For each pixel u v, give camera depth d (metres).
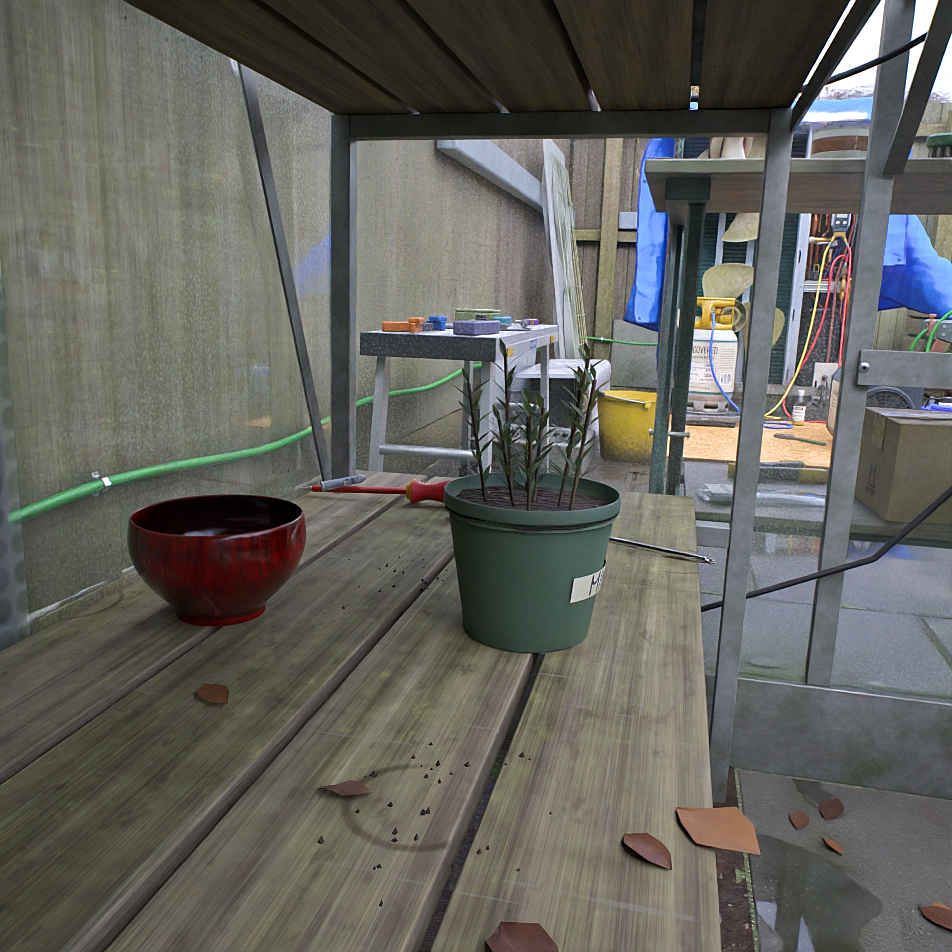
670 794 0.407
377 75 0.793
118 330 1.274
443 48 0.711
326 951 0.304
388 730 0.458
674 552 0.774
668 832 0.378
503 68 0.754
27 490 1.118
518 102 0.885
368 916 0.321
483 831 0.374
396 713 0.476
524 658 0.554
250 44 0.704
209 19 0.641
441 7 0.598
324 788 0.398
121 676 0.511
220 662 0.534
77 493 1.169
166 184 1.356
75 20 1.129
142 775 0.409
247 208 1.618
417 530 0.843
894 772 1.063
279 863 0.349
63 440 1.166
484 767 0.429
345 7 0.604
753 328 0.914
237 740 0.443
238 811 0.383
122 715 0.465
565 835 0.373
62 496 1.144
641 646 0.579
